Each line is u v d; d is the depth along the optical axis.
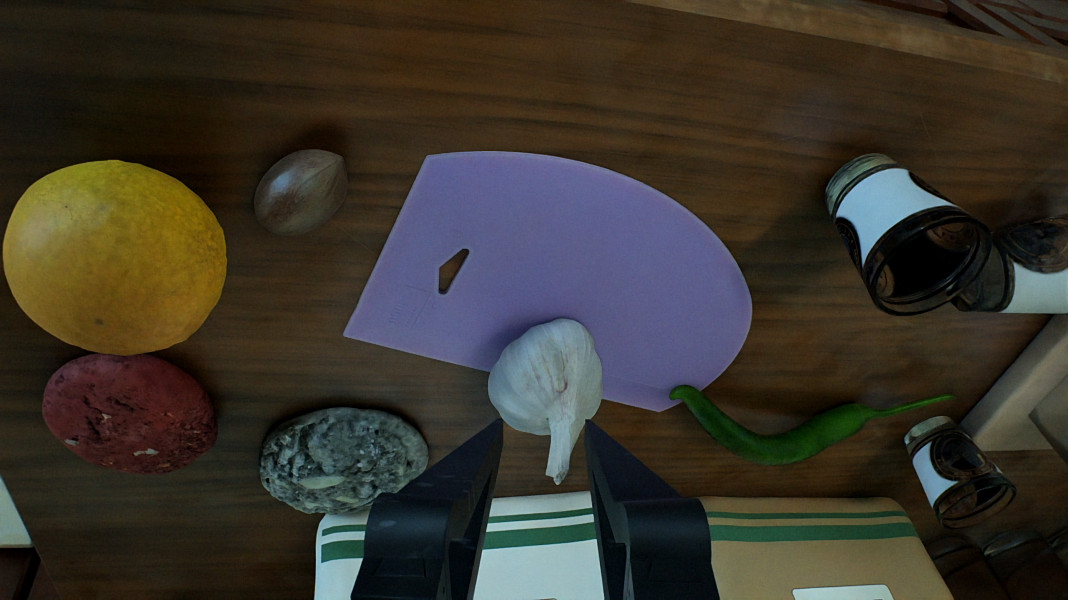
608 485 0.194
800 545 0.473
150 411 0.318
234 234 0.284
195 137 0.254
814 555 0.470
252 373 0.337
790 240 0.336
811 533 0.482
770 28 0.262
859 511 0.508
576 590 0.402
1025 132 0.315
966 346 0.417
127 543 0.414
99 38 0.226
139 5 0.222
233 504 0.404
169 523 0.407
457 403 0.376
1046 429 0.437
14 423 0.334
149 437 0.326
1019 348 0.428
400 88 0.255
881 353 0.407
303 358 0.336
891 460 0.493
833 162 0.309
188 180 0.265
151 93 0.241
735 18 0.258
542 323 0.343
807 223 0.330
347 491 0.387
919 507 0.552
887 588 0.465
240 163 0.264
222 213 0.277
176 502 0.395
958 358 0.424
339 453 0.363
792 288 0.358
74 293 0.218
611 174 0.293
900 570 0.479
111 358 0.308
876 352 0.406
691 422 0.422
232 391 0.343
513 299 0.330
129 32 0.227
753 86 0.277
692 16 0.254
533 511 0.435
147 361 0.312
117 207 0.219
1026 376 0.426
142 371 0.310
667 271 0.333
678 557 0.165
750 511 0.481
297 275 0.303
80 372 0.304
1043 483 0.565
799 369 0.404
